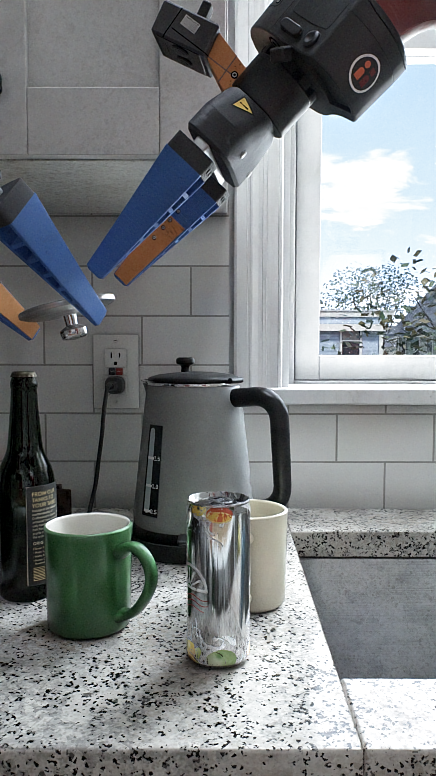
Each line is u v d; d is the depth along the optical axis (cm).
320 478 106.9
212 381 81.7
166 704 49.3
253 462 106.7
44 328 105.4
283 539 66.6
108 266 46.0
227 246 104.3
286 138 104.0
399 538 94.6
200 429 81.1
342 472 106.8
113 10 71.6
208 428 81.3
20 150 72.0
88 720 47.3
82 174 79.8
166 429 81.7
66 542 58.8
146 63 72.0
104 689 51.5
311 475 106.8
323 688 51.7
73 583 59.0
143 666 55.1
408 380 117.1
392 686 52.0
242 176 50.0
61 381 105.9
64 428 106.5
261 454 106.6
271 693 50.9
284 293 105.8
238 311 103.9
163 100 71.5
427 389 103.9
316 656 56.9
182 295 104.9
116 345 105.0
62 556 59.1
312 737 45.3
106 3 71.6
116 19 71.7
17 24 71.0
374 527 96.3
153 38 71.8
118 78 72.1
